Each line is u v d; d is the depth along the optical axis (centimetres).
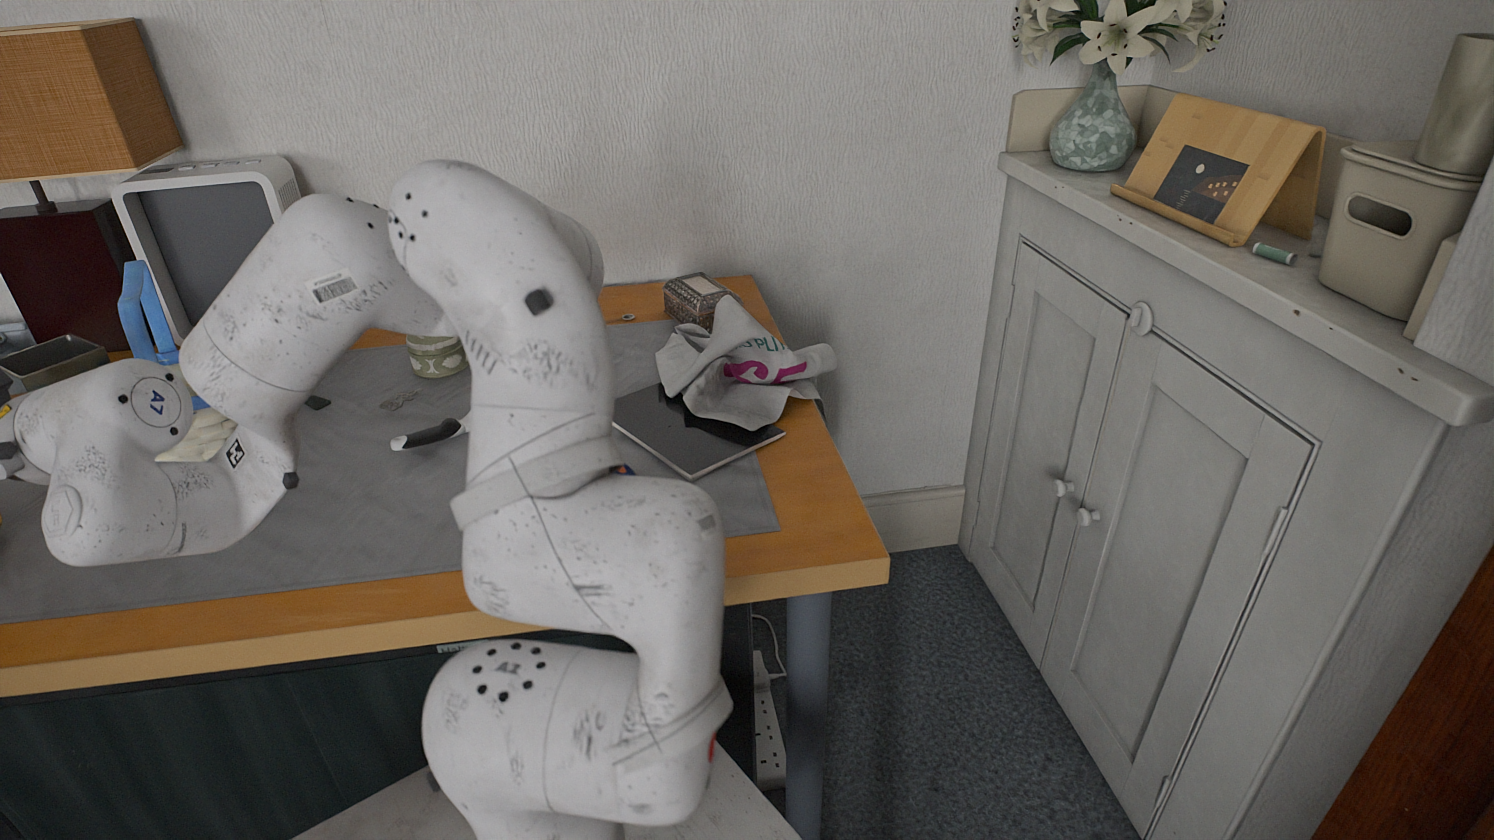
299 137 125.2
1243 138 101.4
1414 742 70.7
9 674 68.9
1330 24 105.0
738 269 149.0
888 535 187.5
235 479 63.2
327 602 75.2
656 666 42.8
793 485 89.5
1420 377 70.2
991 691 154.5
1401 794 72.5
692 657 43.3
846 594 178.7
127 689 82.2
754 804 72.3
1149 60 140.7
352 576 78.2
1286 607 91.9
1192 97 110.8
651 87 130.1
